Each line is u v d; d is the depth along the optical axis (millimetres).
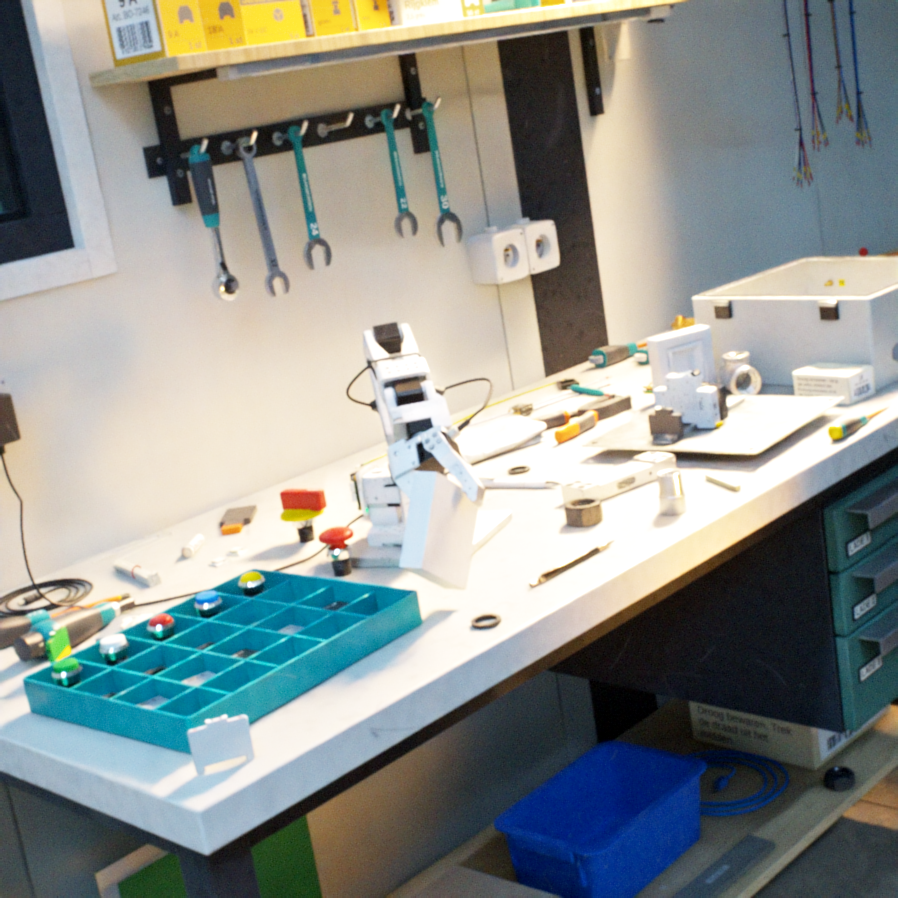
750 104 2874
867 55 3182
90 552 1874
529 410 2232
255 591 1551
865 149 3200
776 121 2943
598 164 2553
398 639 1426
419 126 2221
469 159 2324
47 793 1405
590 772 2295
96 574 1789
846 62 3122
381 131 2180
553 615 1438
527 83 2404
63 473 1840
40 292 1802
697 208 2769
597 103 2518
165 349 1937
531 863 2120
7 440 1683
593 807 2300
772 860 2154
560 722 2569
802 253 3042
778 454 1827
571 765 2276
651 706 2752
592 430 2084
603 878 2048
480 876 2103
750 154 2885
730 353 2150
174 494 1961
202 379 1982
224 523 1887
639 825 2100
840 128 3120
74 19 1813
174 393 1952
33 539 1815
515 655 1402
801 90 3003
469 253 2333
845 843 2590
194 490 1984
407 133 2225
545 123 2442
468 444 2076
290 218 2074
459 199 2313
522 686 2491
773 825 2246
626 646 2203
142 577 1723
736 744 2494
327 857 2196
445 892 2076
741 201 2872
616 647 2218
